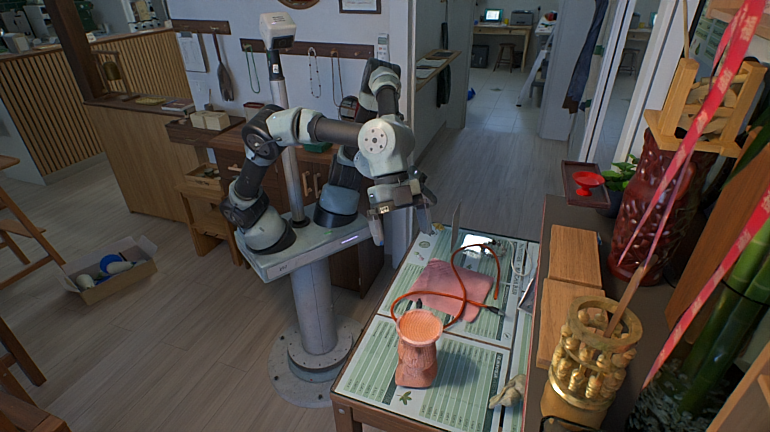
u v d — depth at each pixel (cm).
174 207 309.2
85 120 396.6
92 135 405.3
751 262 37.5
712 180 75.5
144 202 319.4
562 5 401.7
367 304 241.1
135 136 284.4
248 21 218.9
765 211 31.5
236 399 189.7
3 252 289.9
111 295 250.7
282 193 221.3
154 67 456.2
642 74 92.0
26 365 189.3
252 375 200.6
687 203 66.7
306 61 218.7
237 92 245.1
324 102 227.5
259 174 118.1
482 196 349.2
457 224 110.7
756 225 32.1
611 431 53.8
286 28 120.5
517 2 723.1
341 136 89.7
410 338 71.5
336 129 89.9
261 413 183.6
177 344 217.6
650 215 69.7
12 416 105.9
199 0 223.0
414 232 304.4
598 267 75.9
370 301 243.2
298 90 229.5
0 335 177.3
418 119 377.6
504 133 474.9
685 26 55.7
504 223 313.1
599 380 46.8
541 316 65.9
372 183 225.2
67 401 190.0
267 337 220.9
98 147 413.0
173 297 248.4
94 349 215.5
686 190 64.3
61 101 373.9
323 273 171.7
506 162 407.0
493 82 672.6
